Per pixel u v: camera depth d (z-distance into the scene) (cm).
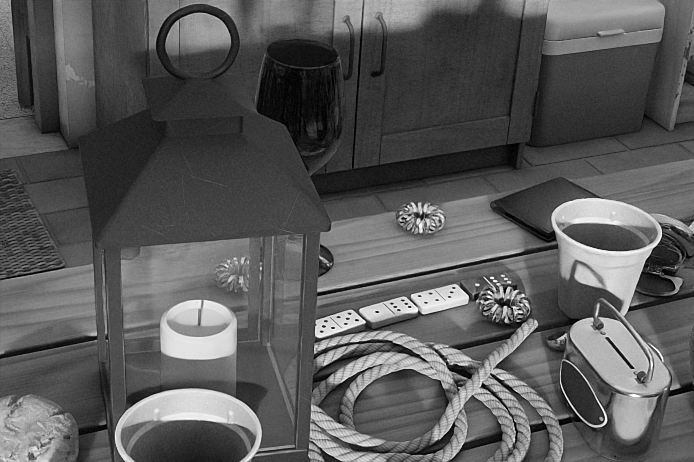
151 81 85.1
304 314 86.6
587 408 96.1
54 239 260.9
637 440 94.5
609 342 98.6
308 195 83.9
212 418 86.7
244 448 85.0
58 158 290.9
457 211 127.4
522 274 117.9
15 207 269.4
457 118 282.6
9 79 326.5
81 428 95.7
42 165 287.5
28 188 277.9
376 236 122.3
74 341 105.5
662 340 109.8
